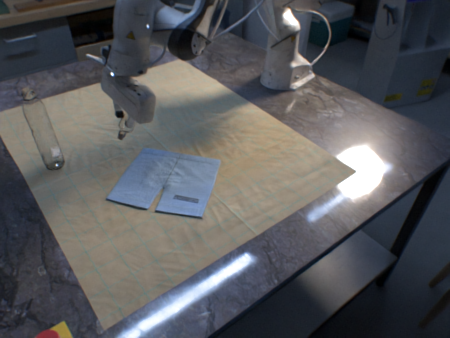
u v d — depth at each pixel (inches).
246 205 36.31
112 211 35.58
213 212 35.57
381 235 72.21
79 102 51.14
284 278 30.10
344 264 56.32
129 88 33.55
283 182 38.89
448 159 42.22
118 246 32.41
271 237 33.33
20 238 33.06
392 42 97.88
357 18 153.03
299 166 40.91
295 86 54.67
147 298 28.64
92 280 29.82
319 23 138.67
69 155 42.14
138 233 33.54
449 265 58.02
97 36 83.67
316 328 48.81
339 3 141.97
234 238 33.17
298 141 44.49
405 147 43.76
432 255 68.66
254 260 31.42
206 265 30.97
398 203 78.90
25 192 37.55
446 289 63.29
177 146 43.57
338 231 33.91
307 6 45.58
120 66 32.80
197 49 33.18
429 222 74.85
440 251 69.37
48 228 33.96
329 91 54.04
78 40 81.61
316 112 49.60
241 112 49.33
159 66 59.98
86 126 46.64
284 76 53.13
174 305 28.24
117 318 27.39
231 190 37.92
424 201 49.50
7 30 64.80
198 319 27.40
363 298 61.90
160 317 27.50
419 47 100.61
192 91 53.68
